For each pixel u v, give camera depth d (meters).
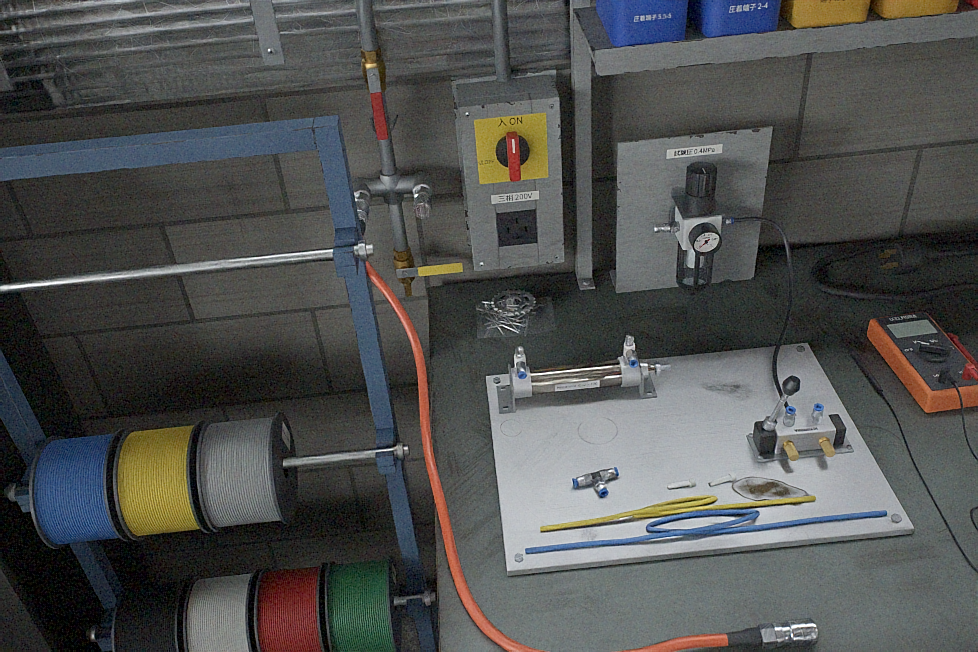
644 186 1.375
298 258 1.156
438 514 1.131
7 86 1.316
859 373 1.292
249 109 1.366
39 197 1.428
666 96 1.401
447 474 1.196
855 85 1.413
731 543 1.060
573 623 1.003
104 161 1.112
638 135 1.437
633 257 1.451
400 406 1.744
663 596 1.022
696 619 0.995
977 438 1.176
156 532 1.358
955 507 1.091
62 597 1.822
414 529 1.563
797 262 1.522
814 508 1.092
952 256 1.461
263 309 1.586
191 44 1.302
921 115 1.452
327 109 1.375
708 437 1.199
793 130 1.452
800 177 1.504
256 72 1.333
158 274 1.156
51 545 1.342
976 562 1.027
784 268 1.511
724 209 1.409
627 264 1.458
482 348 1.402
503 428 1.242
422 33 1.316
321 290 1.571
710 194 1.318
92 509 1.310
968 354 1.291
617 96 1.395
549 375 1.254
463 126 1.301
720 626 0.986
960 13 1.102
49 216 1.449
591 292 1.498
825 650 0.955
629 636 0.985
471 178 1.352
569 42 1.339
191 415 1.719
